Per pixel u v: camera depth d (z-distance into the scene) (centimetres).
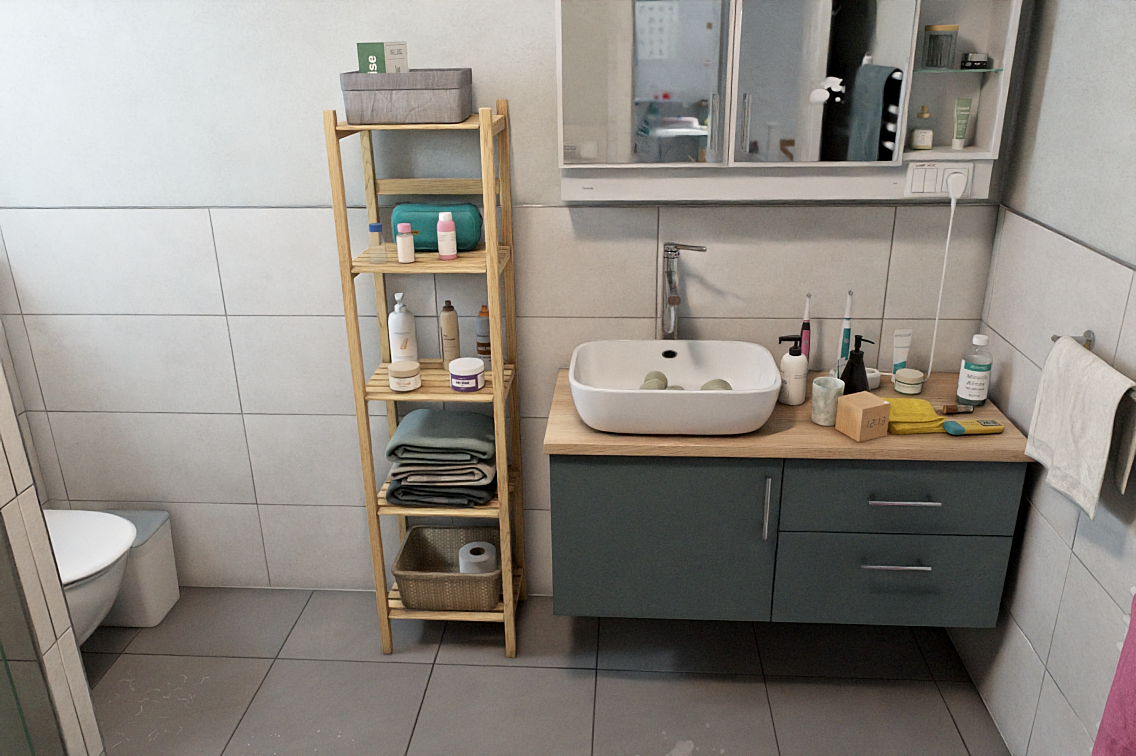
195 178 235.5
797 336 216.2
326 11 218.0
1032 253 204.3
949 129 216.4
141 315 250.1
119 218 240.1
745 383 225.8
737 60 200.5
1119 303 167.9
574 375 209.1
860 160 206.2
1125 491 165.2
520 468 255.7
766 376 214.6
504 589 239.3
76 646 168.6
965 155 206.3
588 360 228.2
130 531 226.6
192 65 224.9
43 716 163.2
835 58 198.6
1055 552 192.0
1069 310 186.9
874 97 201.0
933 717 223.9
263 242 239.8
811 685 235.5
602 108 206.0
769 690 234.0
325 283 242.8
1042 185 201.5
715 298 236.8
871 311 235.2
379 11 217.2
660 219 230.1
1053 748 192.0
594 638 255.1
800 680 237.4
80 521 230.6
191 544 277.2
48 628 160.4
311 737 221.0
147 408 260.7
